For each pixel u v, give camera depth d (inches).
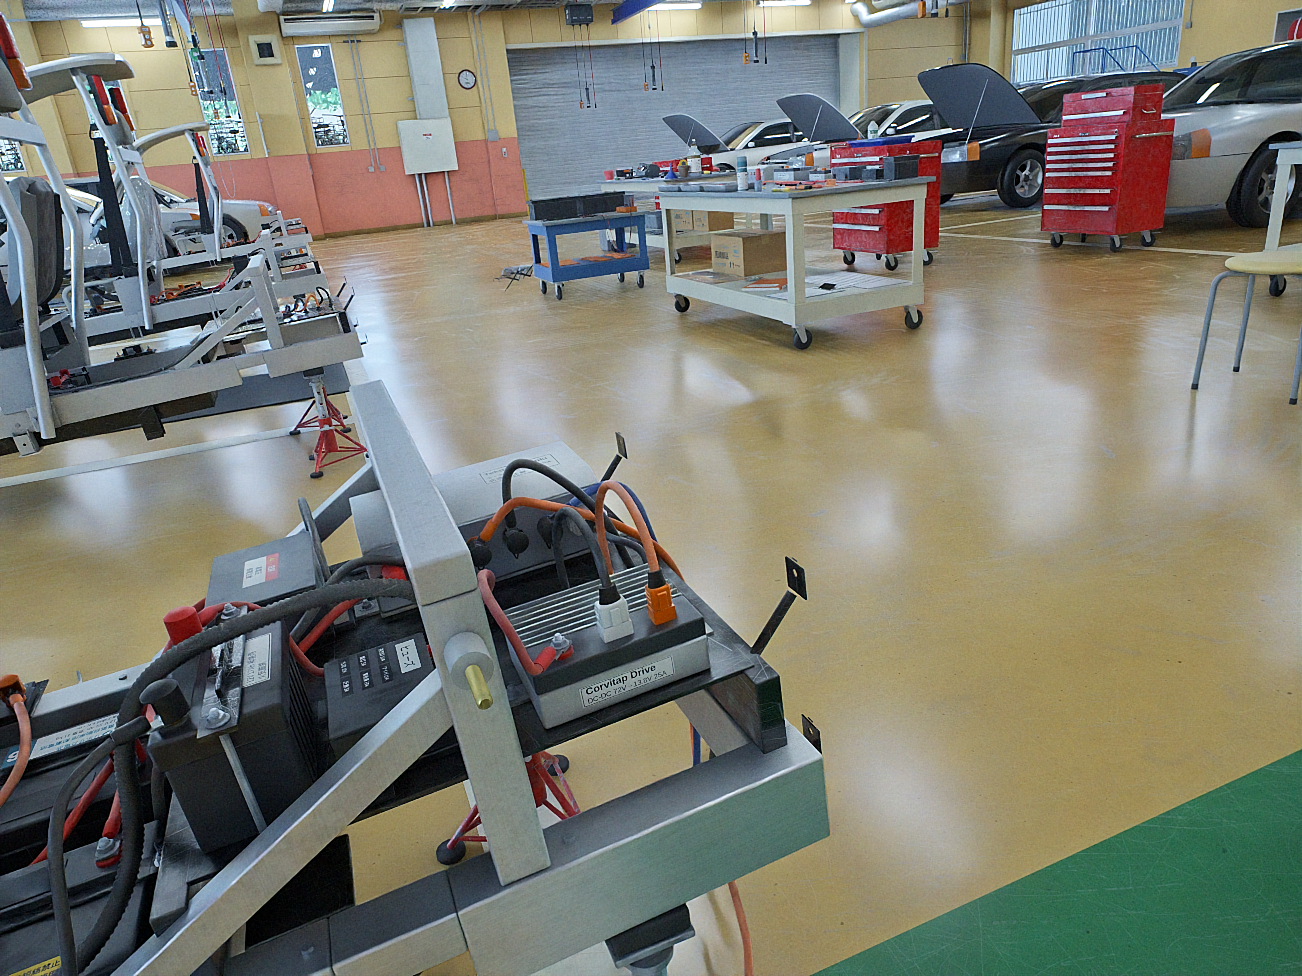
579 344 187.29
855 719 58.71
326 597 26.37
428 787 25.60
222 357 115.05
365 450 123.46
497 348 191.15
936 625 68.91
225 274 429.45
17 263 103.52
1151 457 98.03
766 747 28.98
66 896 20.68
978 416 117.21
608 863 26.43
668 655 28.09
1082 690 59.50
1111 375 129.87
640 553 33.80
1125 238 267.16
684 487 102.07
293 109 598.02
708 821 27.48
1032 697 59.26
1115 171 233.78
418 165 638.00
